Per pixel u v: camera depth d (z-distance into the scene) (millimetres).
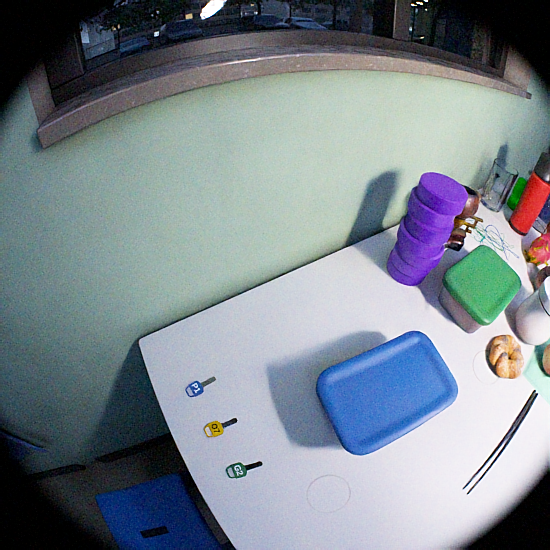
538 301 393
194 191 354
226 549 453
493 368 418
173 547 415
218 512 301
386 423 325
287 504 312
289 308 518
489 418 363
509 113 581
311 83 314
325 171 442
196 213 380
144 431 825
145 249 374
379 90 364
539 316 388
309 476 340
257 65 246
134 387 601
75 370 454
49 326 355
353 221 575
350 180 485
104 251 338
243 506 309
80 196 269
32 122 175
